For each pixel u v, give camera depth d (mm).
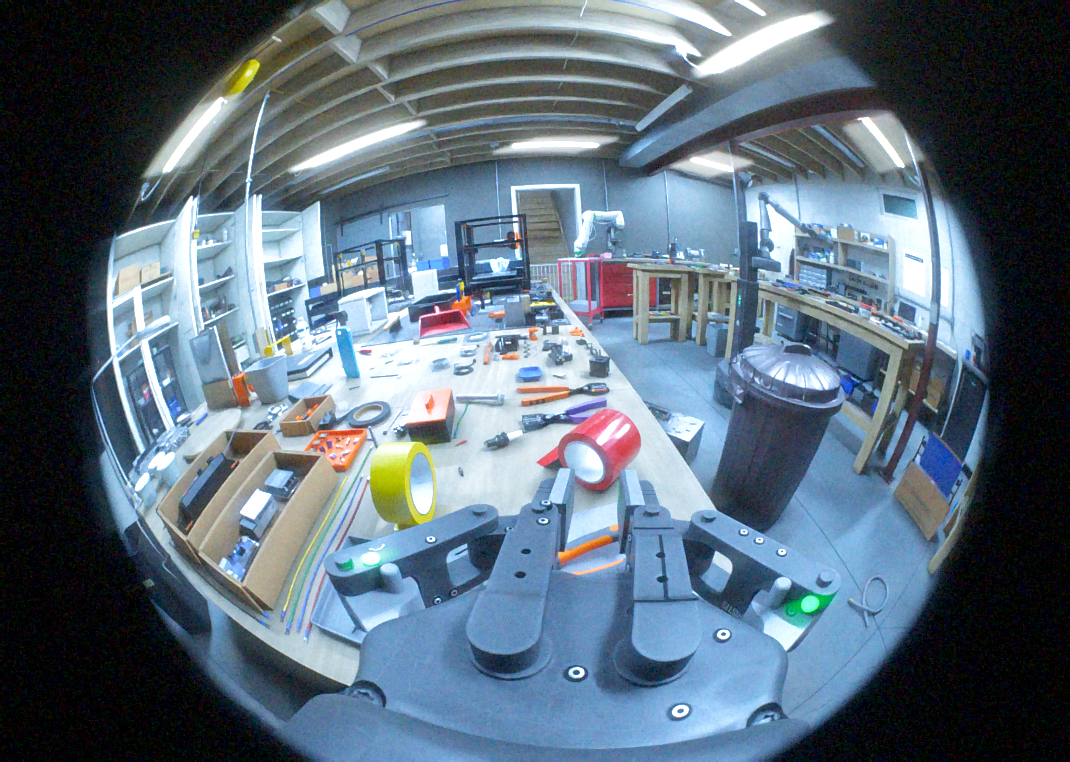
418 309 1516
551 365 838
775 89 713
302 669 377
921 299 980
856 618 288
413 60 1049
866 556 518
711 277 2895
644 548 62
